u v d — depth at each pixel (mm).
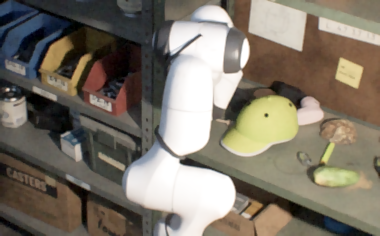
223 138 2666
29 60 2995
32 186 3280
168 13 2659
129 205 2911
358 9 2128
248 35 2884
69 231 3292
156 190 1892
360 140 2695
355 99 2746
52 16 3096
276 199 2782
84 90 2790
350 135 2672
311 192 2462
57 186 3202
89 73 2903
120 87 2884
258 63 2911
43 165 3097
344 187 2486
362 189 2480
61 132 3226
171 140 1868
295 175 2530
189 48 1906
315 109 2749
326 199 2436
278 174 2533
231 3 2846
